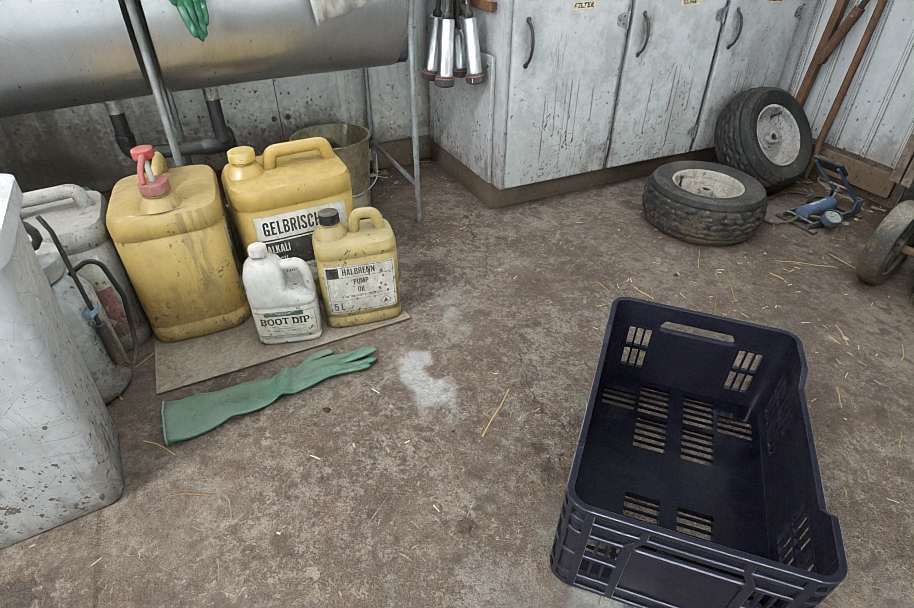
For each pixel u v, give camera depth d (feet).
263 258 3.686
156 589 2.549
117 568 2.629
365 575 2.630
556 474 3.120
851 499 2.945
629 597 2.452
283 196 3.870
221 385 3.708
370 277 3.977
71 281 3.169
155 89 3.898
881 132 5.900
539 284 4.726
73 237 3.374
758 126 6.040
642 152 6.092
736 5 5.485
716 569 2.590
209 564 2.662
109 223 3.434
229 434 3.354
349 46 4.427
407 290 4.650
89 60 3.623
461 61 5.121
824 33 5.943
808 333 4.167
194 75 4.102
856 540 2.740
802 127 6.062
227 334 4.128
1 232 1.991
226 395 3.587
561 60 4.950
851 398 3.588
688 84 5.817
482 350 4.013
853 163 6.212
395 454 3.238
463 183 6.387
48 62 3.510
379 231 3.931
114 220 3.430
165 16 3.647
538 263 5.009
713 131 6.427
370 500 2.979
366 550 2.738
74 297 3.142
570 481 2.268
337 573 2.637
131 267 3.607
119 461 3.100
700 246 5.277
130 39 3.671
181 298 3.857
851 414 3.469
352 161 5.311
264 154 3.999
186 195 3.699
